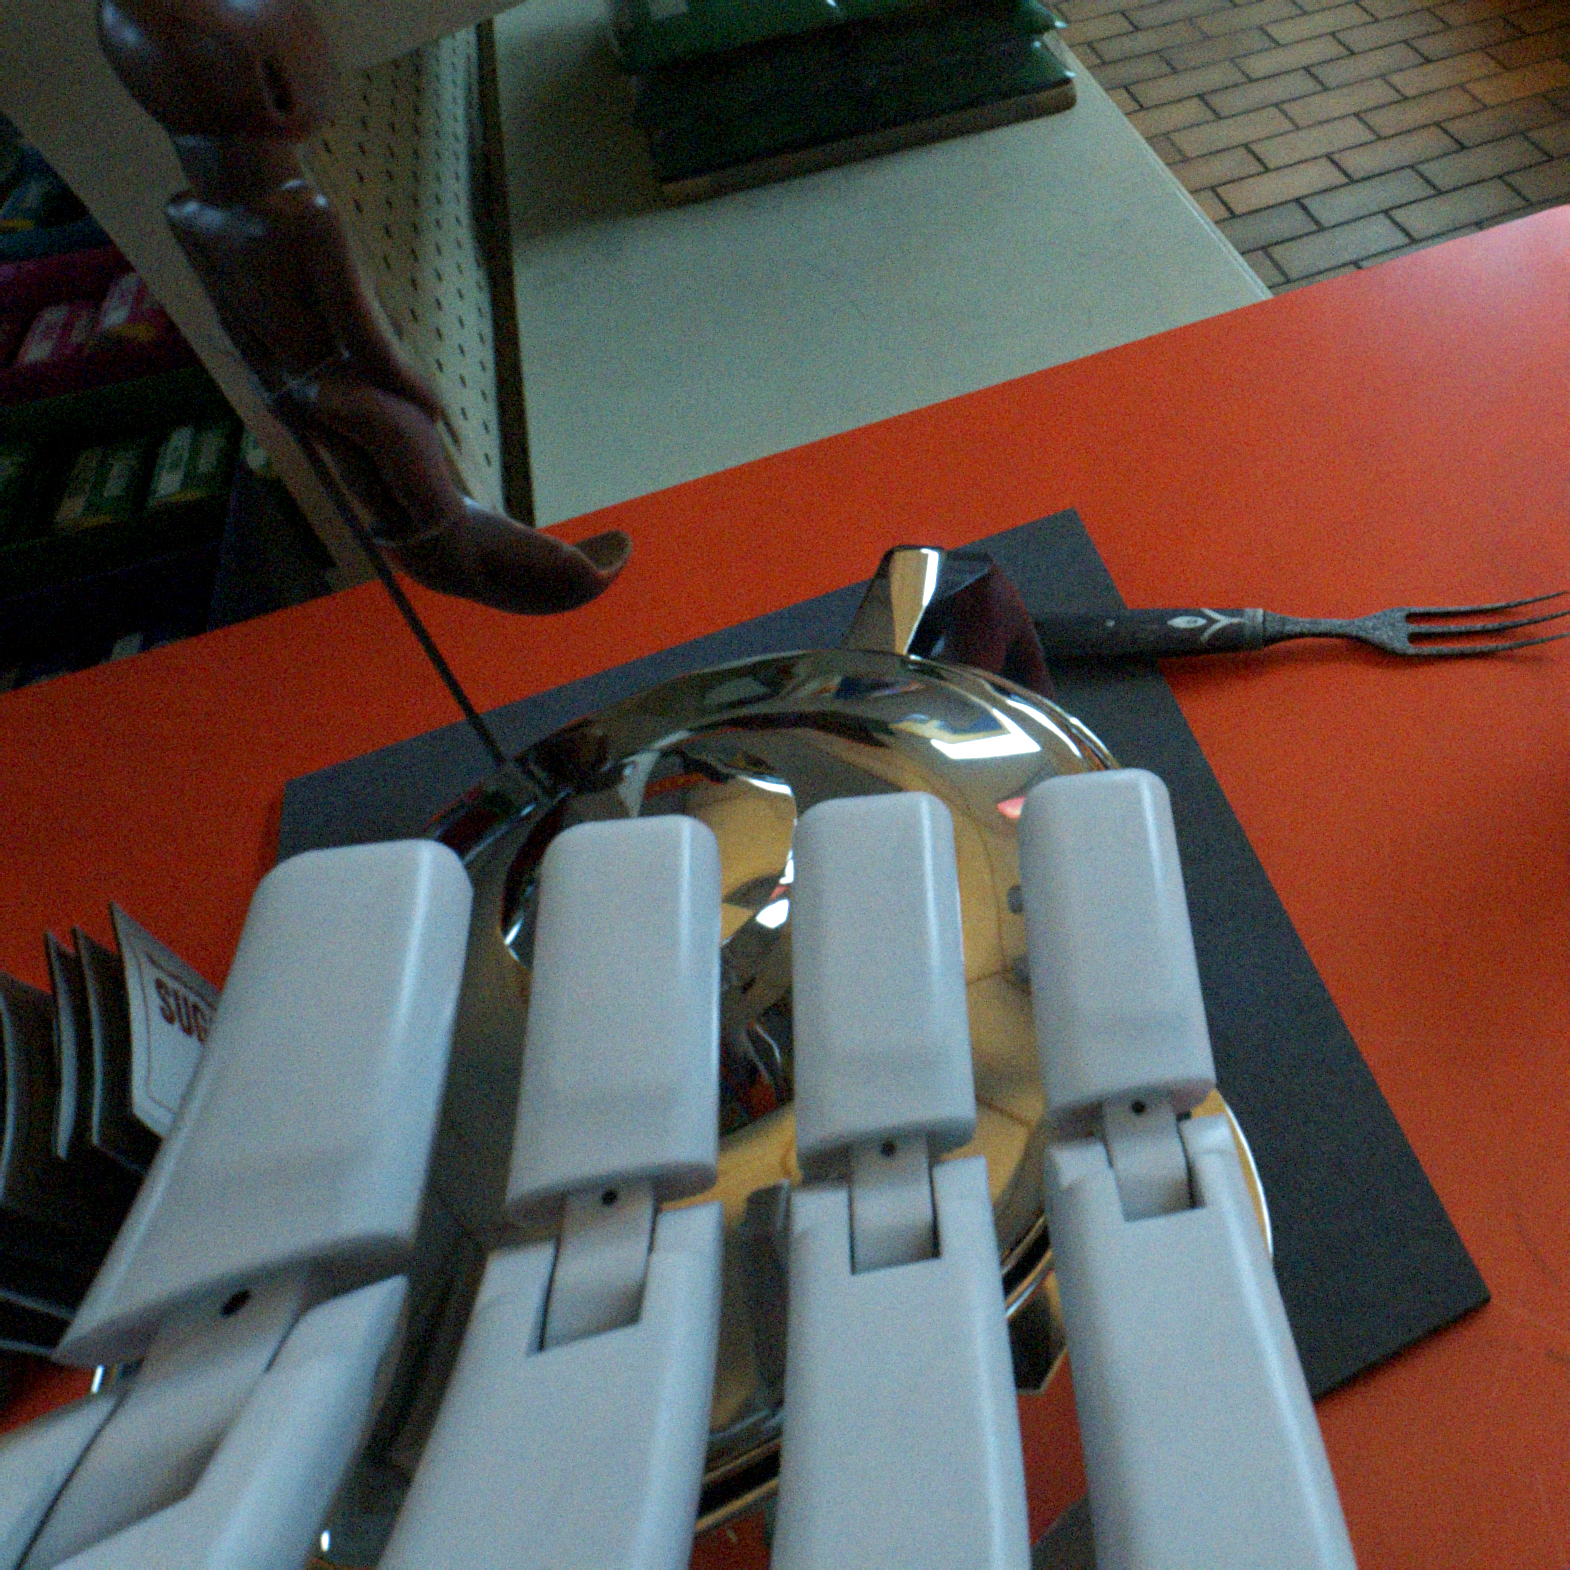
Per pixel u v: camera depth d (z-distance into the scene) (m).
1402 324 0.580
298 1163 0.108
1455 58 2.704
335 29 0.460
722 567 0.490
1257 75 2.686
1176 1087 0.127
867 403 0.670
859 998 0.123
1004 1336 0.107
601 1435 0.098
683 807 0.212
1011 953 0.217
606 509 0.515
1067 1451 0.230
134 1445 0.101
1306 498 0.504
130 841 0.415
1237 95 2.628
